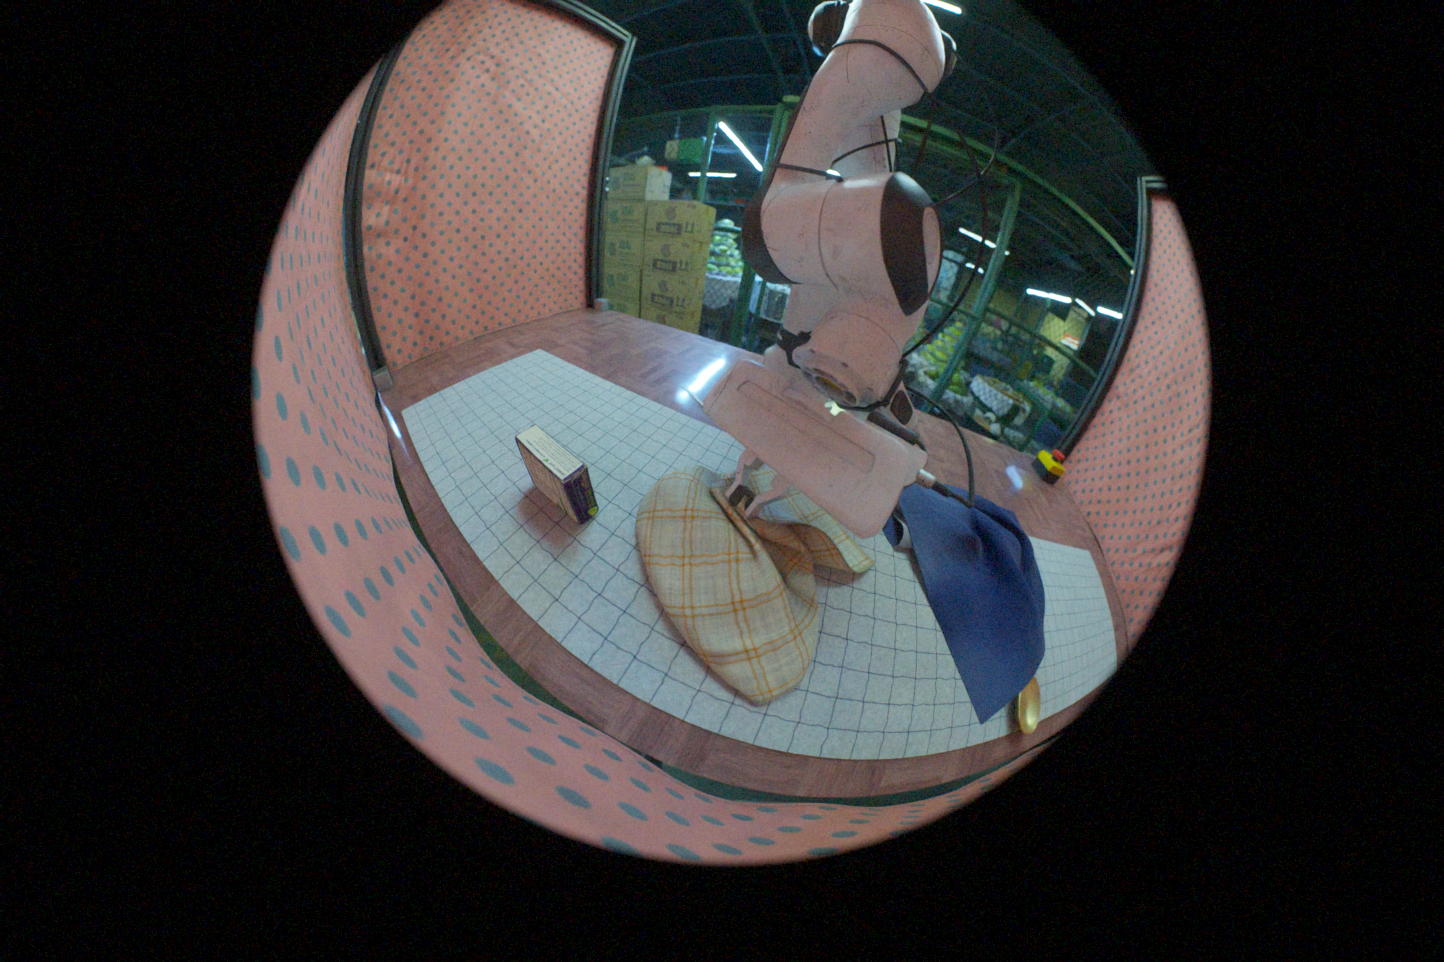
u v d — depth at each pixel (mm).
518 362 435
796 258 194
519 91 273
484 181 351
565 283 714
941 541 232
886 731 75
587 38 283
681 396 449
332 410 59
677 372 523
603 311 808
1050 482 363
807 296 386
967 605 165
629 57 402
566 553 184
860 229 139
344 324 112
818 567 217
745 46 2305
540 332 582
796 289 400
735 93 3846
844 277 177
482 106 227
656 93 3890
